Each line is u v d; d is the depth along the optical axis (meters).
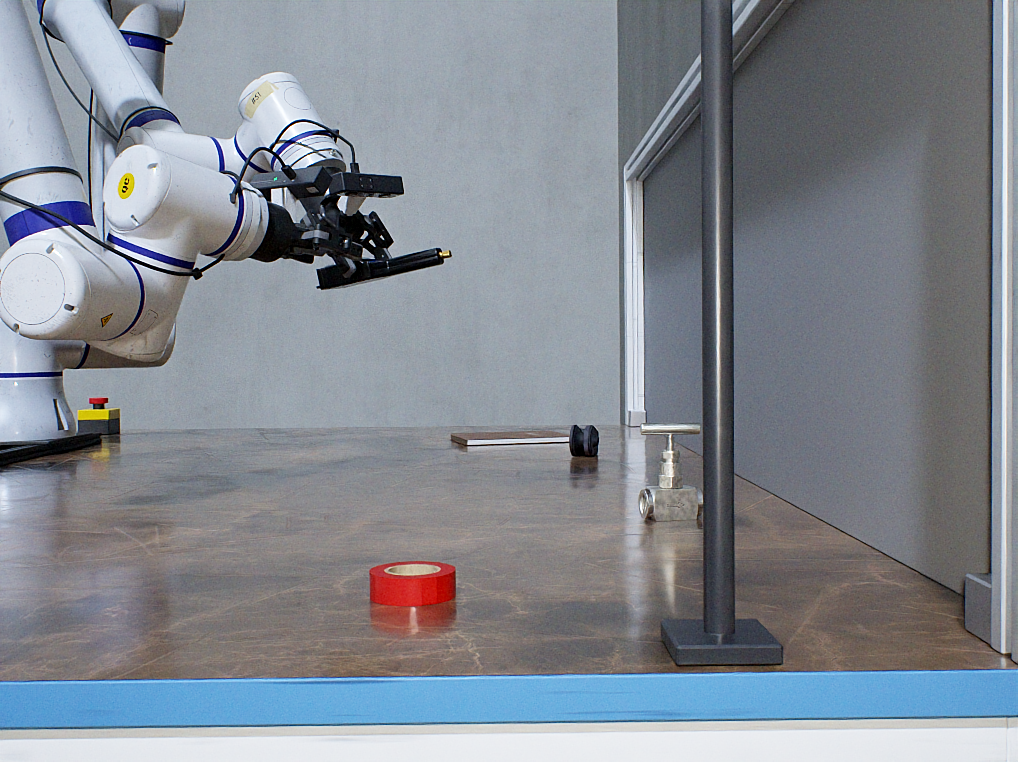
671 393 2.057
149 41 1.954
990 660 0.605
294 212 1.381
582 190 3.485
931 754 0.600
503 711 0.587
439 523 1.099
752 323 1.387
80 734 0.596
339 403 3.495
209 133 3.466
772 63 1.273
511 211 3.485
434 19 3.464
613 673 0.587
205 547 0.977
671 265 2.042
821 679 0.588
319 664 0.609
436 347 3.494
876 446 0.931
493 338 3.495
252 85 1.558
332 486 1.406
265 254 1.334
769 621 0.695
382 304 3.488
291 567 0.883
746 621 0.649
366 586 0.809
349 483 1.436
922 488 0.830
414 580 0.745
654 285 2.271
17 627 0.698
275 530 1.066
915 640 0.647
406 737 0.597
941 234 0.790
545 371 3.500
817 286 1.101
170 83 3.460
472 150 3.477
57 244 1.054
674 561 0.892
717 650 0.597
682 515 1.103
